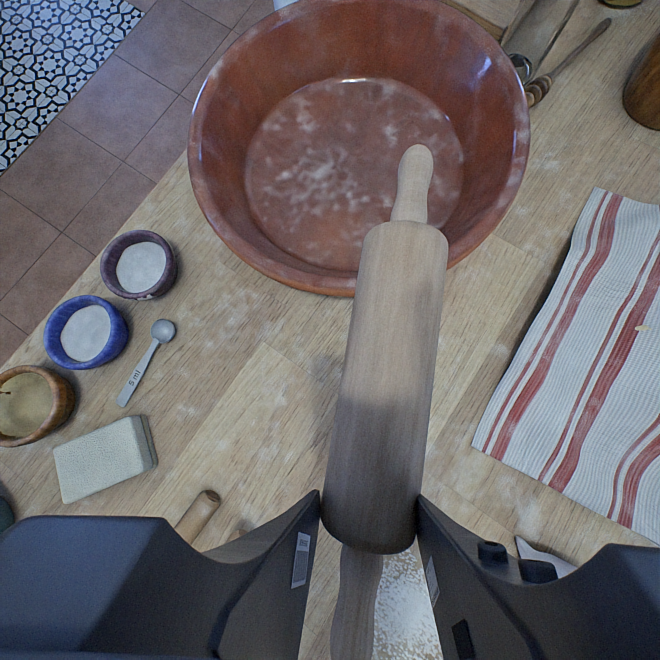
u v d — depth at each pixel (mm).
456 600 82
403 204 156
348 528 121
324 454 344
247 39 353
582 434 309
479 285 368
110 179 1406
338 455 132
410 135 394
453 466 335
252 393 361
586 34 419
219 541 335
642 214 359
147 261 375
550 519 321
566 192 382
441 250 143
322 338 367
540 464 321
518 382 330
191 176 326
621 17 420
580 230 365
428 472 335
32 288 1330
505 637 56
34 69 1532
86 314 370
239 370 366
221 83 352
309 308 375
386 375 129
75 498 322
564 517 321
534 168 390
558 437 310
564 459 308
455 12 339
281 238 378
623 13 421
